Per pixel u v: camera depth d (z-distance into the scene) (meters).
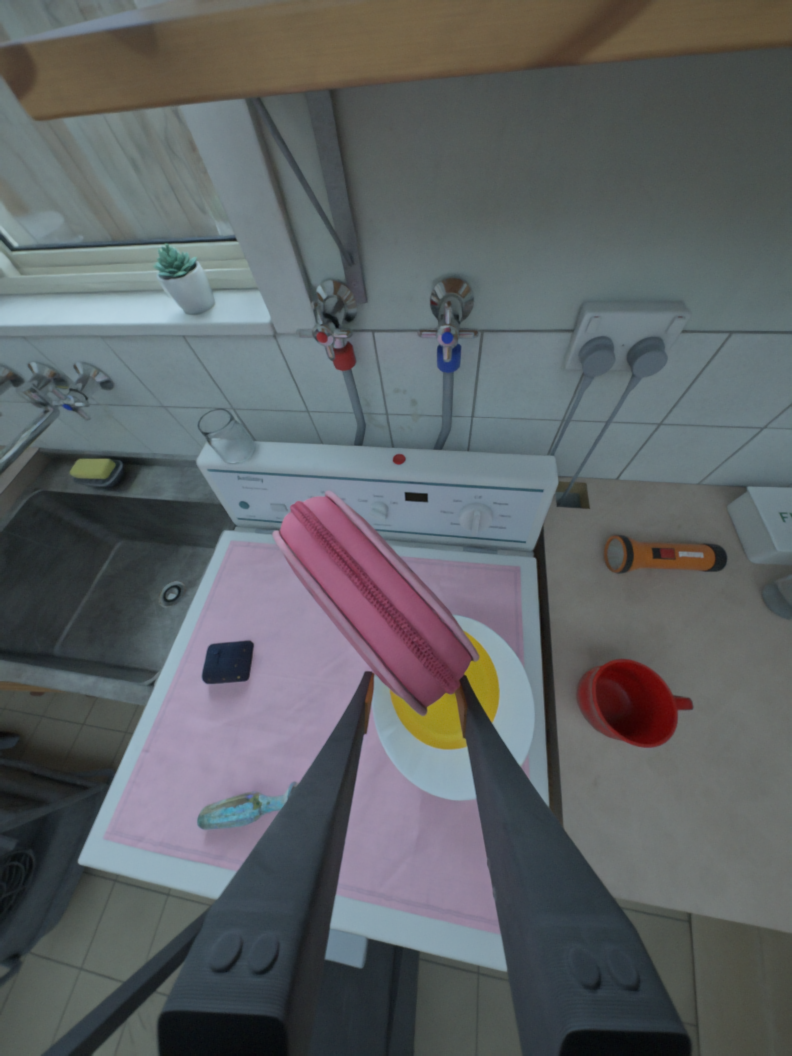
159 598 0.924
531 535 0.569
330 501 0.141
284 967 0.051
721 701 0.470
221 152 0.313
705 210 0.315
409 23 0.123
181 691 0.504
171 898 1.072
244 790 0.438
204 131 0.302
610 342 0.398
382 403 0.572
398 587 0.124
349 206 0.340
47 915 0.945
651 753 0.448
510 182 0.317
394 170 0.320
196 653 0.530
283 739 0.463
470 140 0.296
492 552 0.575
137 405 0.661
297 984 0.051
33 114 0.157
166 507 0.805
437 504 0.547
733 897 0.378
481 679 0.440
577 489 0.687
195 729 0.477
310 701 0.484
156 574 0.963
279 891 0.061
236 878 0.063
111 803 0.443
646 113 0.270
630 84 0.259
